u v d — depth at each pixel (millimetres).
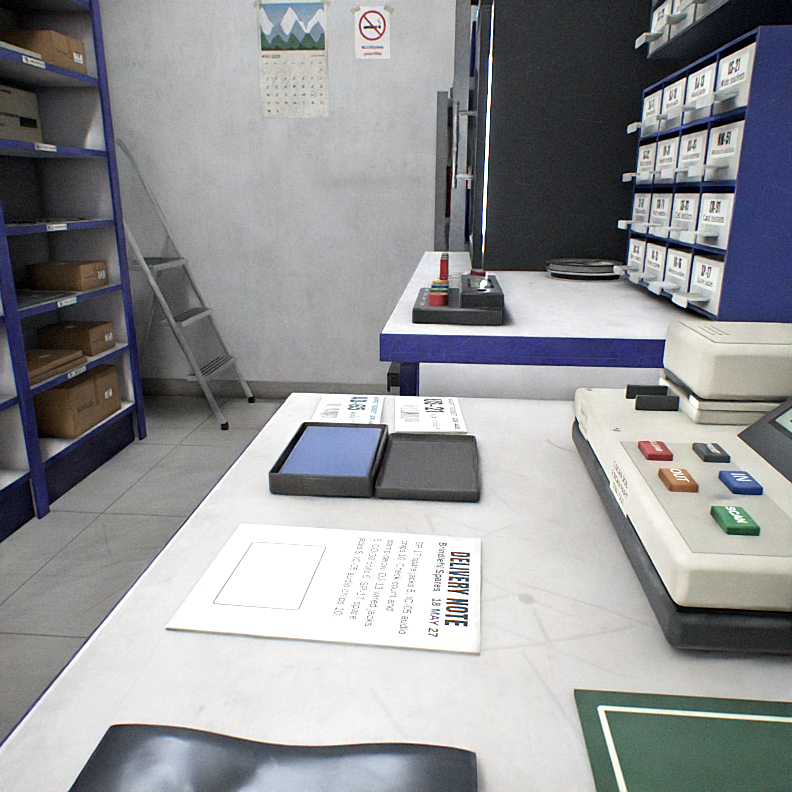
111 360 2699
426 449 535
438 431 578
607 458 422
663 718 263
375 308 3143
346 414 620
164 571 367
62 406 2286
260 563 372
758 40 621
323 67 2862
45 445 2256
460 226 1669
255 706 271
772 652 295
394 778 229
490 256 1245
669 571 299
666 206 878
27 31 2141
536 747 251
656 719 262
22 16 2355
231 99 2930
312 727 260
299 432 541
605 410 481
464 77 1572
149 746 241
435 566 370
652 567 331
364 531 407
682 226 815
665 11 907
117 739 244
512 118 1174
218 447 2685
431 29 2786
